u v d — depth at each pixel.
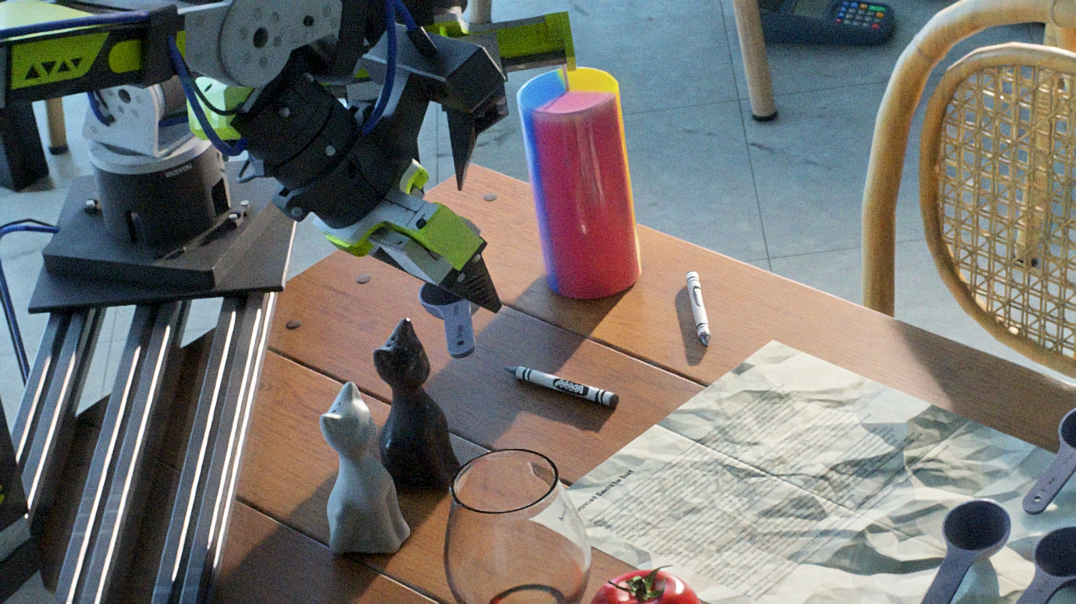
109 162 2.041
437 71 1.607
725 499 1.816
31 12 1.460
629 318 2.006
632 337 1.985
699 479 1.837
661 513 1.812
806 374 1.920
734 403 1.903
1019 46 2.126
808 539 1.771
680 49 3.931
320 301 2.076
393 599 1.774
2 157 3.808
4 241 3.727
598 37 3.991
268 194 2.111
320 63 1.616
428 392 1.961
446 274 1.618
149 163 2.034
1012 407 1.859
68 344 2.013
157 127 2.015
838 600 1.717
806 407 1.888
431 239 1.574
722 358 1.949
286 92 1.575
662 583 1.662
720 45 3.926
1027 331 2.225
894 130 2.227
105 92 2.023
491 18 4.064
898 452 1.834
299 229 3.655
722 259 2.055
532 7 4.094
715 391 1.917
